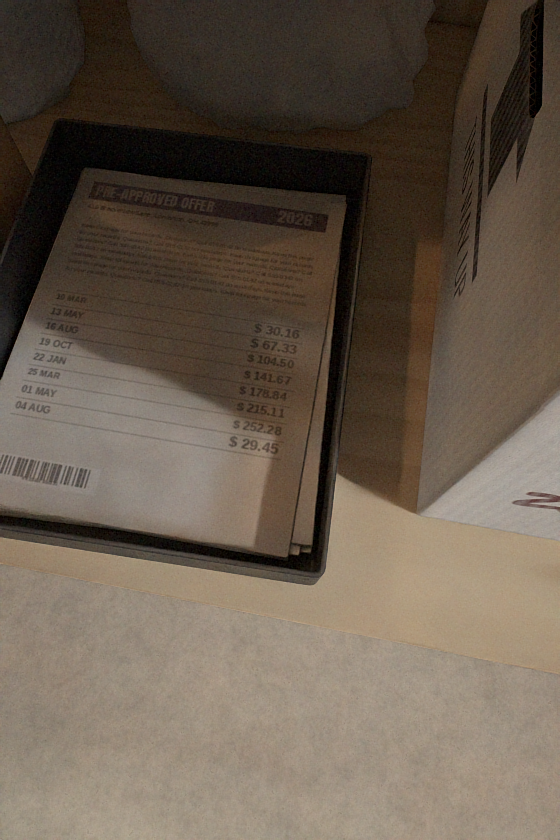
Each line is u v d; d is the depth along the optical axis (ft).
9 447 1.217
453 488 0.985
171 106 1.651
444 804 1.459
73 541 1.045
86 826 1.440
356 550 1.184
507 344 0.799
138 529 1.153
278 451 1.214
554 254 0.633
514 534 1.197
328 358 1.300
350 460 1.256
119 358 1.296
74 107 1.649
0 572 1.670
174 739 1.512
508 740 1.512
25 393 1.263
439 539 1.193
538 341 0.638
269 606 1.143
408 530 1.200
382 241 1.475
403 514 1.212
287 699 1.547
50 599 1.642
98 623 1.618
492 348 0.865
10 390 1.266
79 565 1.172
